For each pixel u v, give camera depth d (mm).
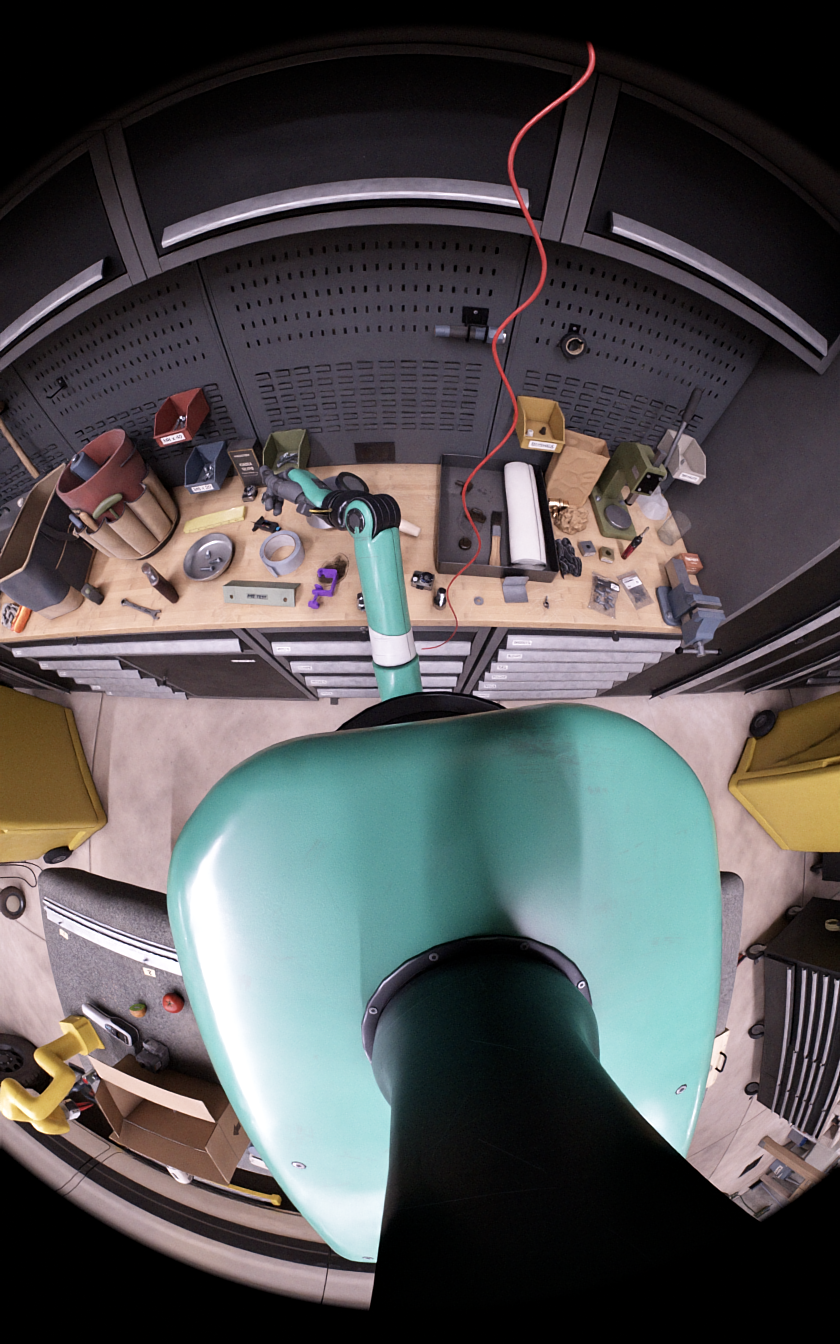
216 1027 64
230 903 79
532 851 89
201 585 826
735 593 759
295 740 104
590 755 98
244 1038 64
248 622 801
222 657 1067
